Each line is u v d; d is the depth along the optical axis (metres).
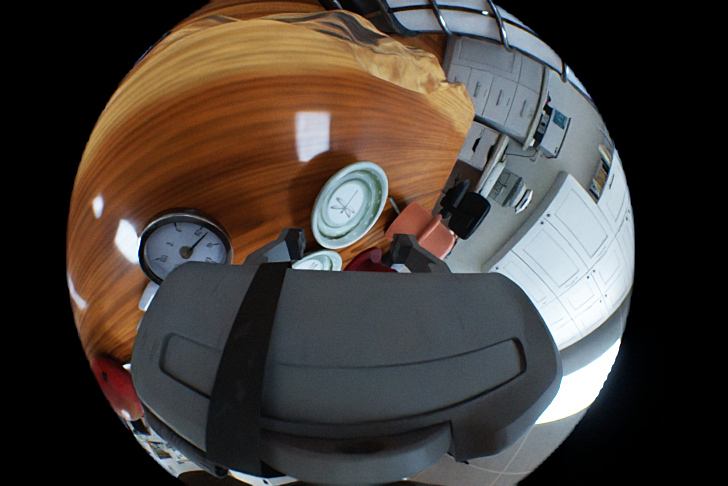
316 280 0.060
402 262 0.107
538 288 0.970
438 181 0.292
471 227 0.992
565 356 0.607
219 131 0.058
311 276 0.061
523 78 0.303
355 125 0.107
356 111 0.099
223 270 0.059
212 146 0.060
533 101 0.364
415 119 0.138
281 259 0.095
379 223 0.245
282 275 0.058
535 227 0.878
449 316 0.051
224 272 0.058
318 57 0.056
